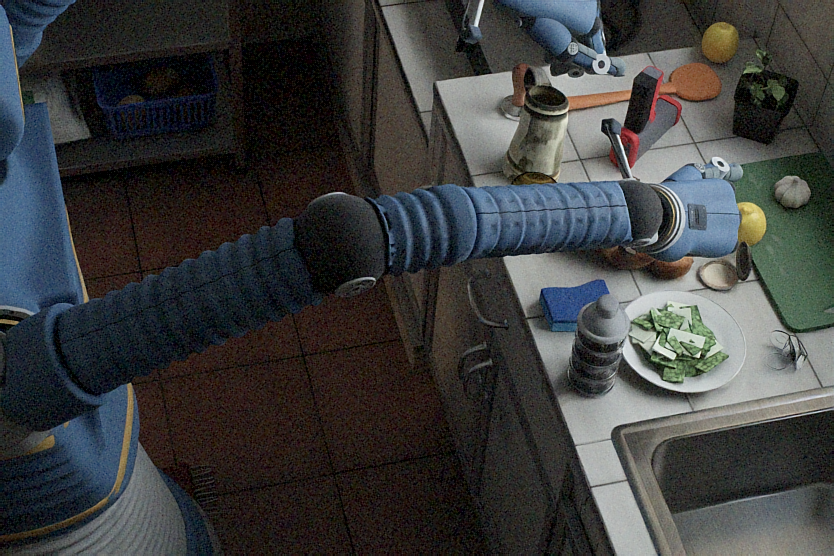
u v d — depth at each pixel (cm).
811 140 252.1
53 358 165.6
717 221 200.9
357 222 160.5
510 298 230.7
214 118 348.7
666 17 277.4
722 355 218.9
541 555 242.3
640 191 184.1
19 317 176.3
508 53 268.9
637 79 233.9
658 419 213.3
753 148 250.2
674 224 190.9
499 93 255.9
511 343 239.8
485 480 275.9
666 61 263.2
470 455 281.6
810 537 223.4
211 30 321.6
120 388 221.5
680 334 219.0
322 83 371.5
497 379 255.3
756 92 242.3
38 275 184.7
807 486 229.1
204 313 163.6
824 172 245.8
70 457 199.3
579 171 244.8
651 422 212.9
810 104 253.9
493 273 244.0
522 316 225.0
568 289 225.0
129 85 354.2
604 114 253.8
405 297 317.6
